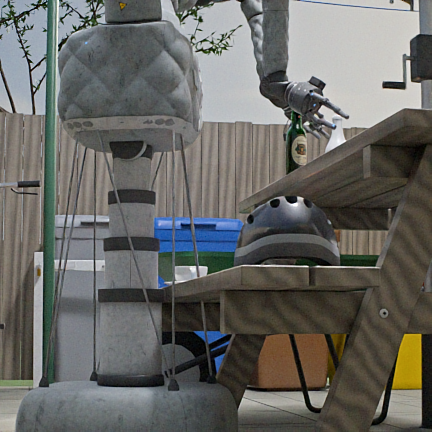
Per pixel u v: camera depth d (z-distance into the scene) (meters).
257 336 2.762
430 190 1.790
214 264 2.975
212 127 5.246
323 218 1.681
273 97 2.771
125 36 2.232
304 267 1.600
